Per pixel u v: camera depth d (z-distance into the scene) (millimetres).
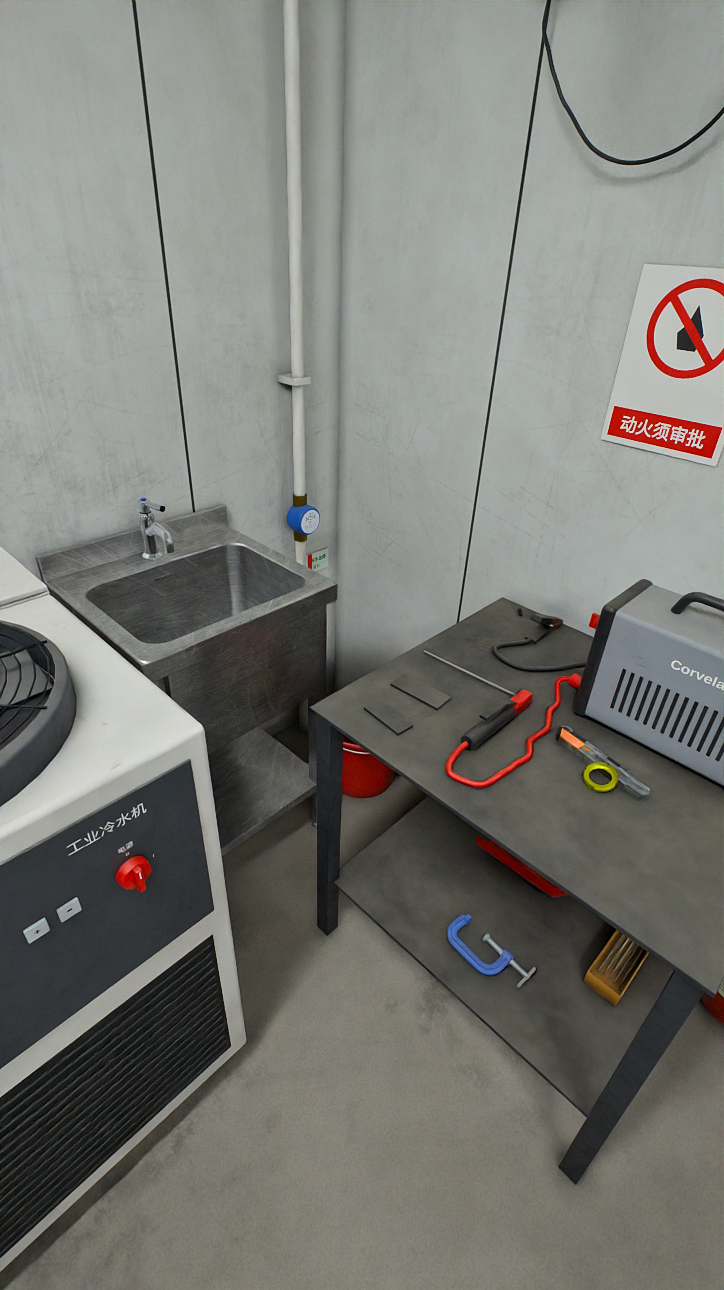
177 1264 1095
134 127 1170
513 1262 1115
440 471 1652
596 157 1133
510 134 1221
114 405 1358
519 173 1236
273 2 1251
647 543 1333
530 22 1127
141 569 1462
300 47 1325
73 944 811
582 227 1193
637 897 895
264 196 1404
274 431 1695
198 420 1518
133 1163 1210
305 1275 1090
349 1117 1288
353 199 1527
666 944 836
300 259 1462
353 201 1529
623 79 1063
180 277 1345
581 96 1114
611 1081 1011
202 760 846
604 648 1128
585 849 962
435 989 1515
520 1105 1319
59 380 1259
